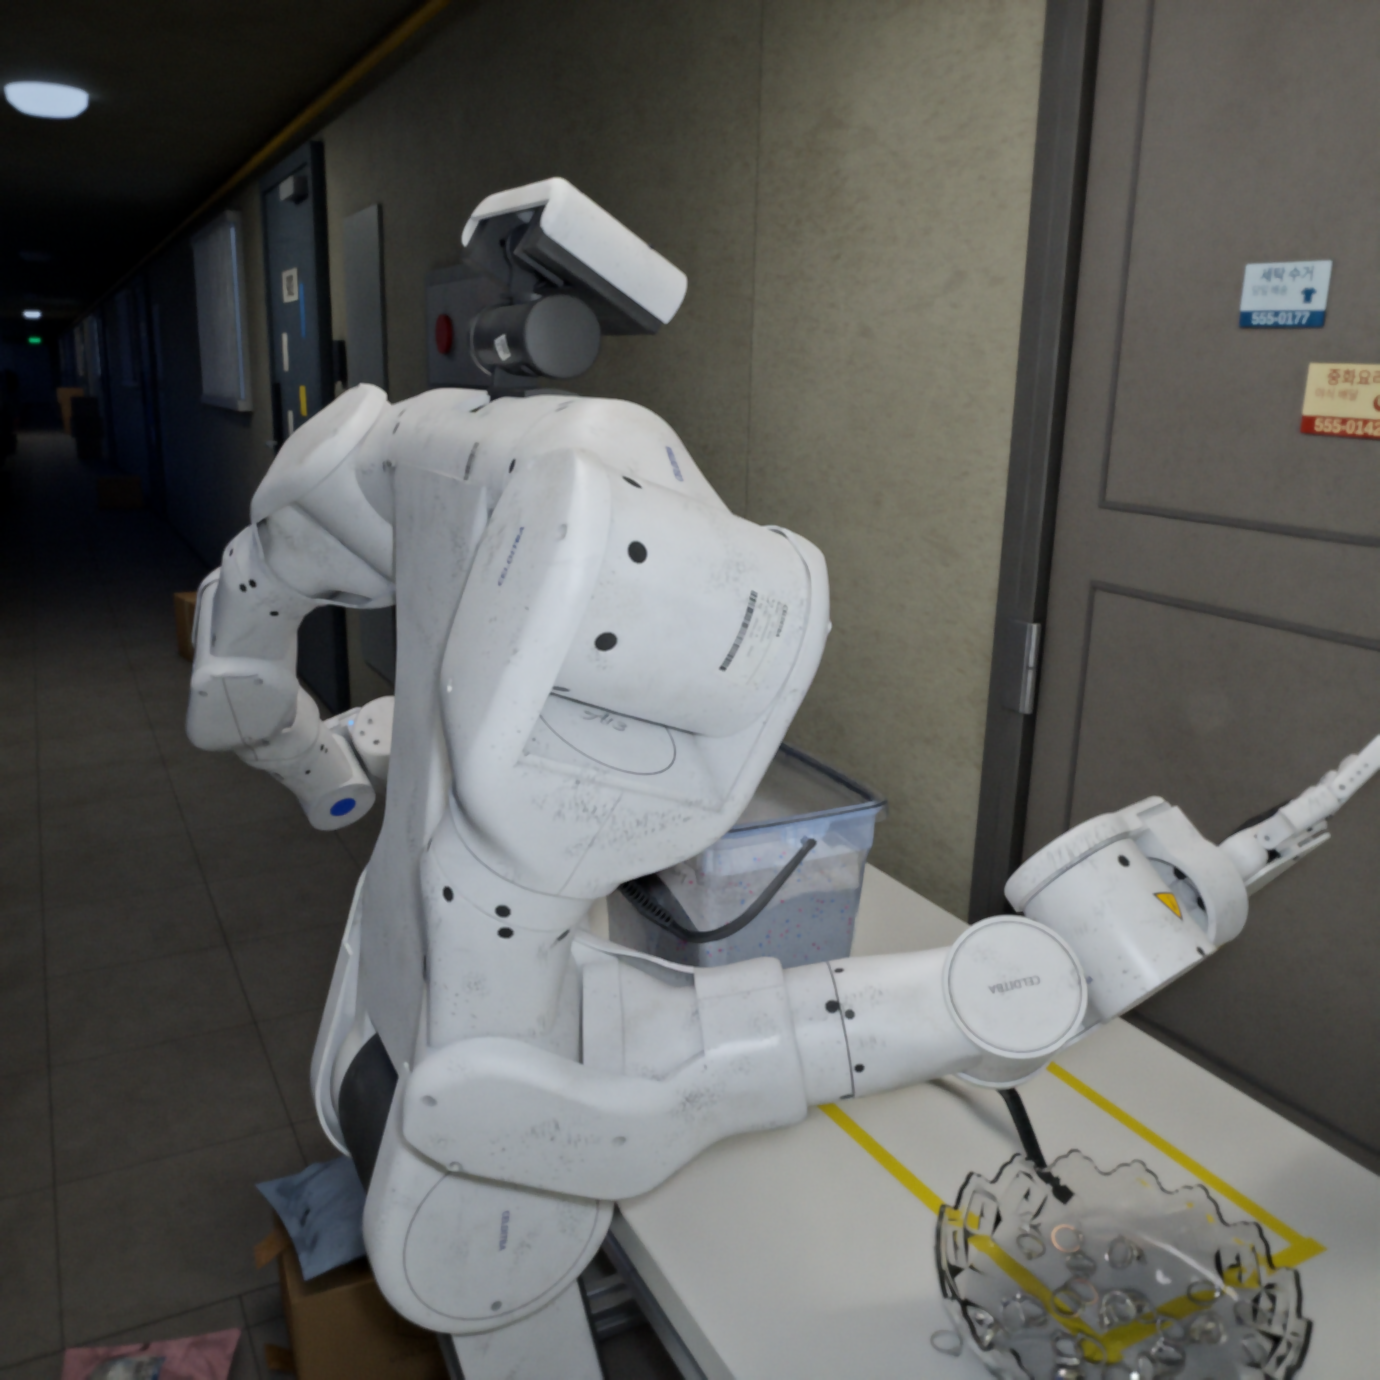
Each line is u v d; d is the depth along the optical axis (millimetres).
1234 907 679
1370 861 1027
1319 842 727
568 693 510
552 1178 611
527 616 471
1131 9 1149
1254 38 1039
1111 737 1273
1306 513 1047
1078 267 1250
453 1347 797
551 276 687
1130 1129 973
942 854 1536
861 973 646
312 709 1199
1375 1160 1048
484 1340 797
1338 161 985
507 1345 808
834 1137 957
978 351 1383
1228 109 1070
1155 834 692
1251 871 698
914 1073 633
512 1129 589
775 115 1691
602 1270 1670
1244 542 1106
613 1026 639
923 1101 1007
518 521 505
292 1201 1604
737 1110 628
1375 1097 1043
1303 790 1078
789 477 1757
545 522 481
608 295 665
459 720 506
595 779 507
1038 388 1291
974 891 1470
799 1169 917
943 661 1495
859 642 1647
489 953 555
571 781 499
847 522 1643
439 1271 703
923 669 1532
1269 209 1046
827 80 1577
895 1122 978
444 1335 791
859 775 1680
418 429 751
